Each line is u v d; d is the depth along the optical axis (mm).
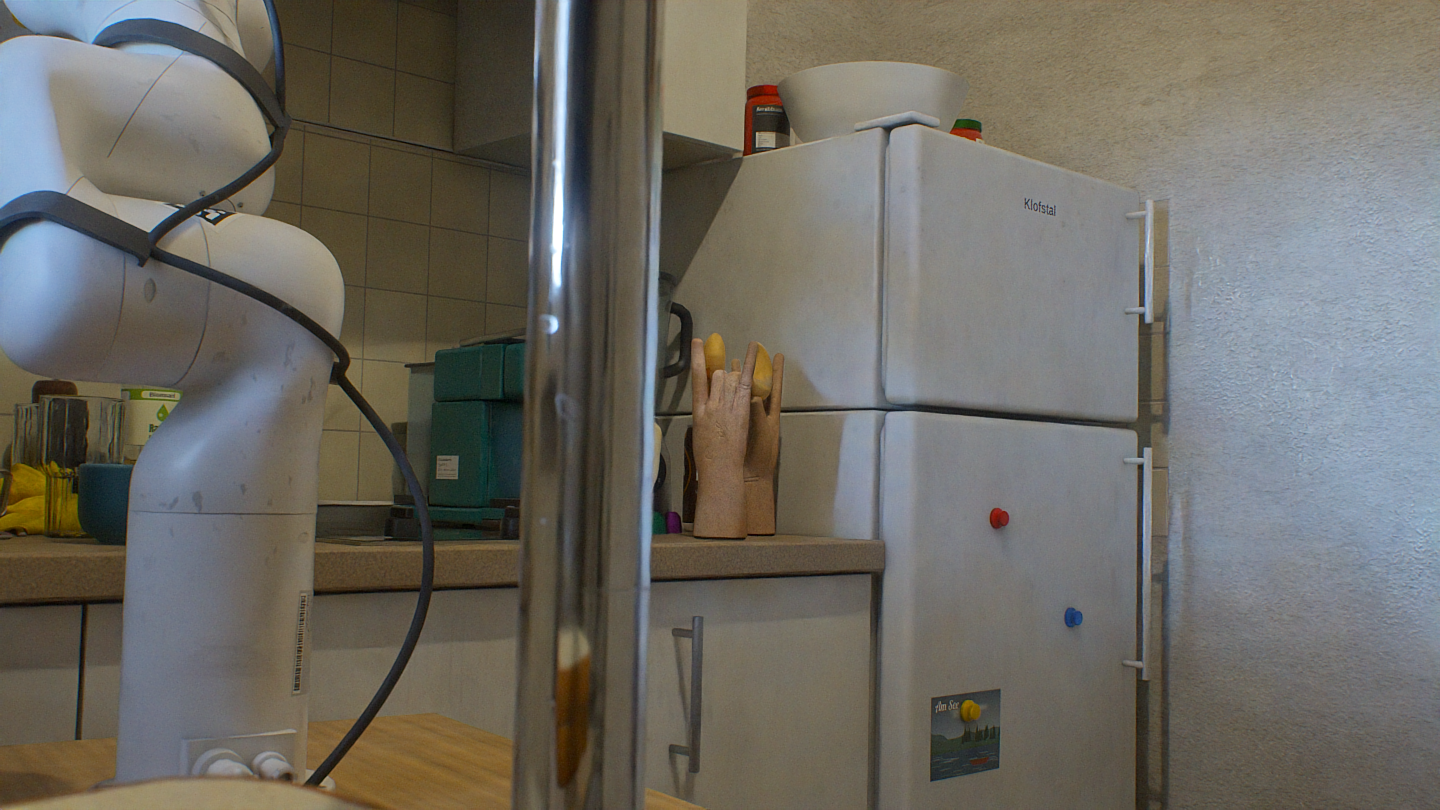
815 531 1920
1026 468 1978
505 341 1789
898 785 1794
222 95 796
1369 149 2069
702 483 1725
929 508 1829
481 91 2048
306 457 755
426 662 1380
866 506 1858
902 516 1813
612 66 263
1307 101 2140
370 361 1990
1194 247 2259
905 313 1828
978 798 1884
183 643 715
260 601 729
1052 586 2014
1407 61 2038
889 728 1810
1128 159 2353
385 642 1350
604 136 262
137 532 730
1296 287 2136
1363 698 2032
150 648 719
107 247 684
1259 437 2164
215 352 727
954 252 1878
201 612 716
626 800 260
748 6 2530
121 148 749
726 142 2024
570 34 264
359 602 1333
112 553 1162
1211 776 2189
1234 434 2193
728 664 1655
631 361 263
